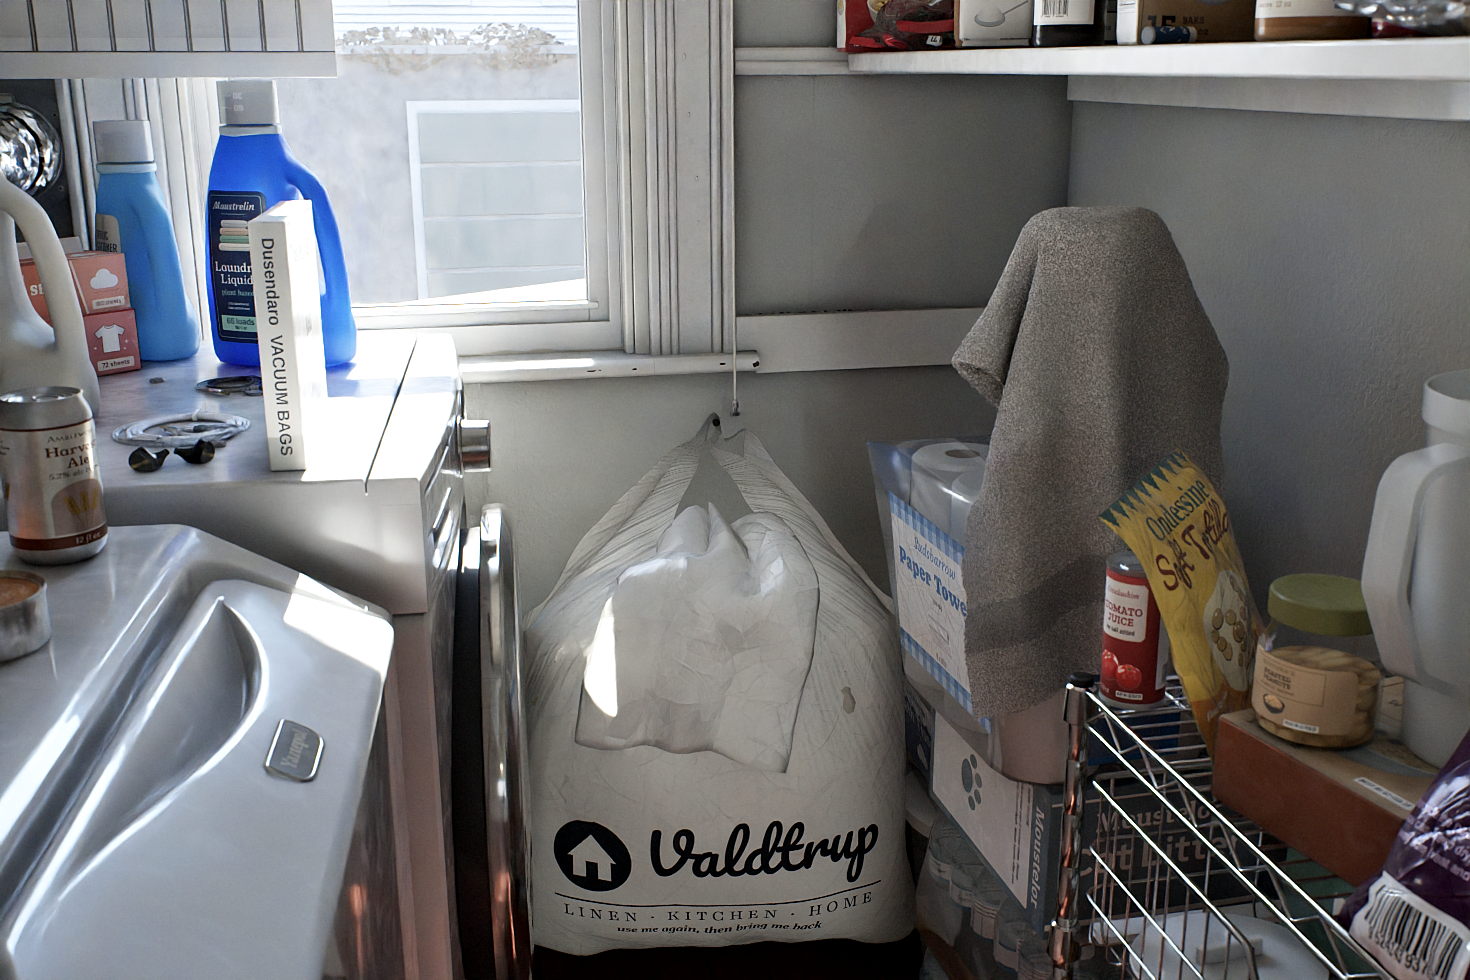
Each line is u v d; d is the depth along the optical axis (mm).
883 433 2147
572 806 1918
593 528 2025
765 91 1978
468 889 1449
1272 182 1594
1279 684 981
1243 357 1672
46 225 1352
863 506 2172
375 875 985
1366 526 1467
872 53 1870
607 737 1798
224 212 1628
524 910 1446
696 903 1944
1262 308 1628
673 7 1908
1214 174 1710
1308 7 1017
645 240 1999
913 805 2082
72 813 760
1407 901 818
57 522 1057
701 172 1975
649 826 1892
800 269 2055
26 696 849
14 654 900
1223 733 1028
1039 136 2073
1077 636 1427
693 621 1772
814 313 2065
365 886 929
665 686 1798
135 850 754
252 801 847
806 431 2122
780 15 1955
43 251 1345
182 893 739
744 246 2030
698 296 2020
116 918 698
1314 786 953
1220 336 1719
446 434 1421
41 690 857
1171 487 1177
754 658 1789
